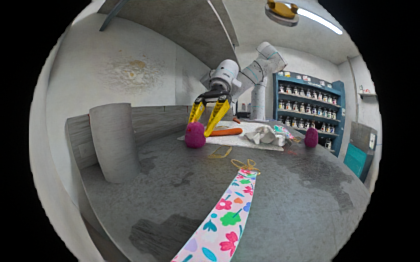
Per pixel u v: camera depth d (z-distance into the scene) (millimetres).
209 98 367
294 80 1400
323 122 1384
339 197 52
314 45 817
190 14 194
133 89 272
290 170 161
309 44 894
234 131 389
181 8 159
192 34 323
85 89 132
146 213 90
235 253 51
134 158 158
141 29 207
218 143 321
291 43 1200
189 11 178
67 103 92
